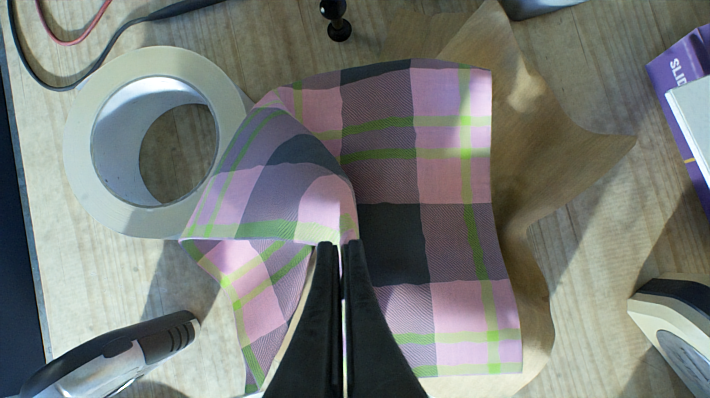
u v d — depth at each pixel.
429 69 0.258
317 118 0.293
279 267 0.300
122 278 0.321
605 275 0.290
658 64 0.284
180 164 0.324
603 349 0.287
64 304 0.323
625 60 0.300
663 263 0.287
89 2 0.341
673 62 0.270
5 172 1.274
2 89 1.296
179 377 0.311
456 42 0.264
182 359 0.312
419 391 0.076
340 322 0.101
